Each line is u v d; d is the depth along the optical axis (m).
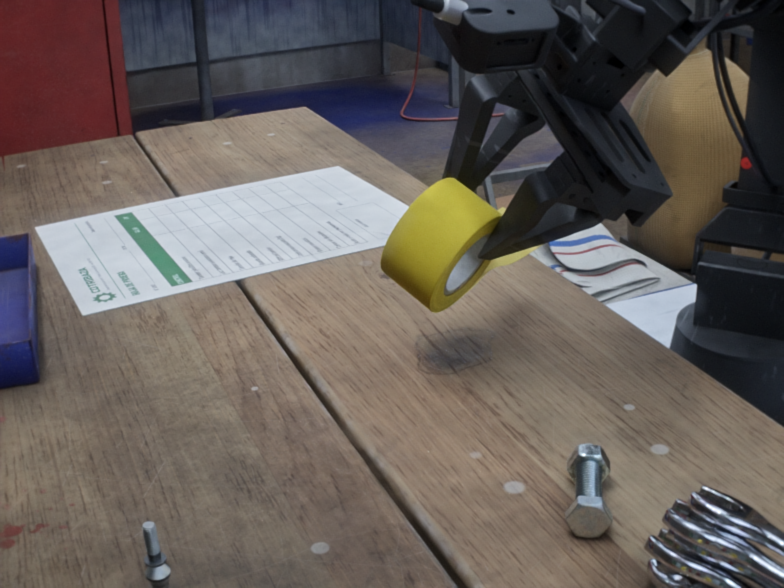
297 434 0.542
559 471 0.500
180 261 0.772
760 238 0.812
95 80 1.225
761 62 0.787
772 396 0.815
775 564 0.366
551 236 0.559
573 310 0.668
